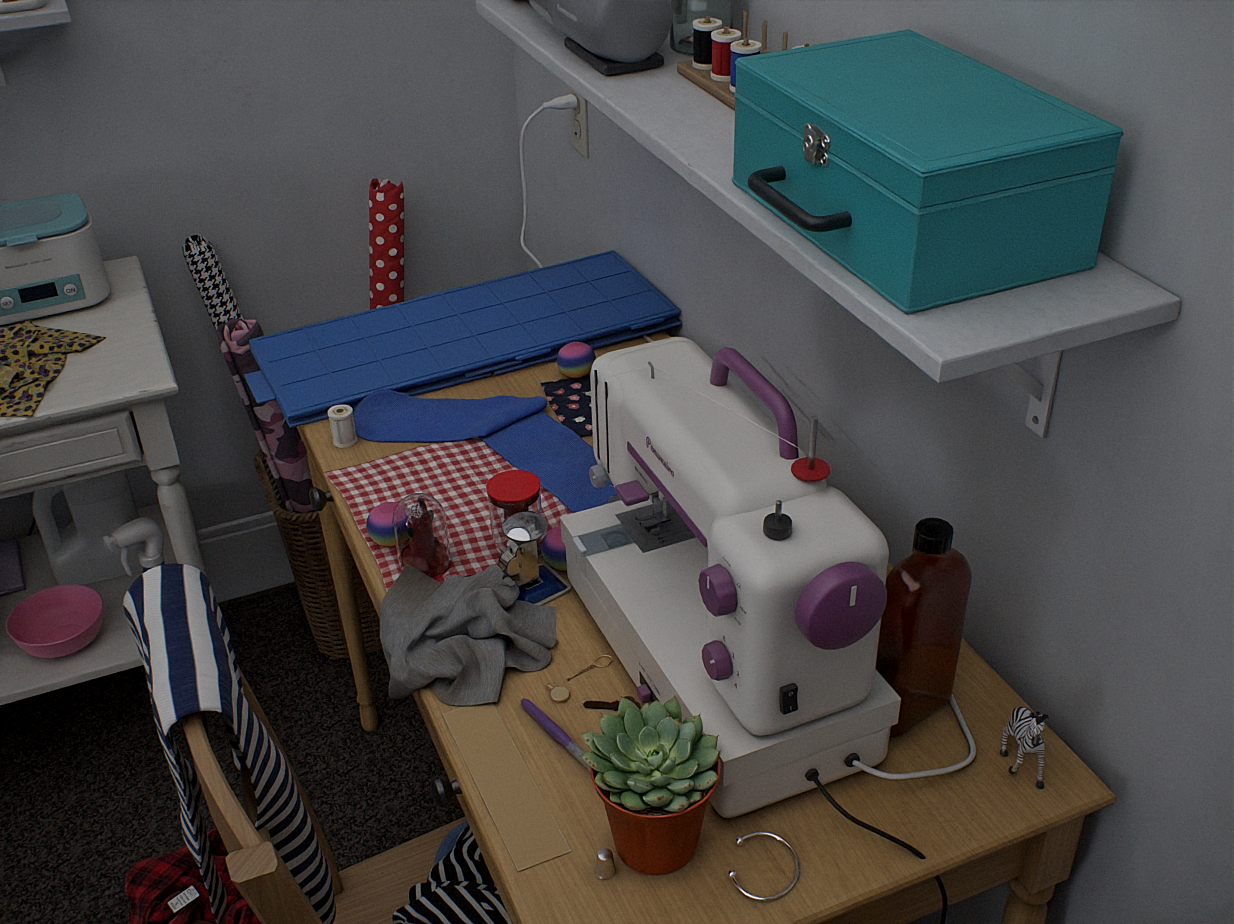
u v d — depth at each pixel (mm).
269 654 2429
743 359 1120
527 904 1064
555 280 1914
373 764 2202
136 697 2345
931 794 1148
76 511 2063
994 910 1439
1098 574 1129
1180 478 1009
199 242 2131
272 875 905
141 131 2054
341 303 2345
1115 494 1083
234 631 2483
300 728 2273
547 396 1698
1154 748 1118
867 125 953
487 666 1274
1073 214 961
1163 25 914
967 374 910
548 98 2120
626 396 1181
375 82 2162
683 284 1802
